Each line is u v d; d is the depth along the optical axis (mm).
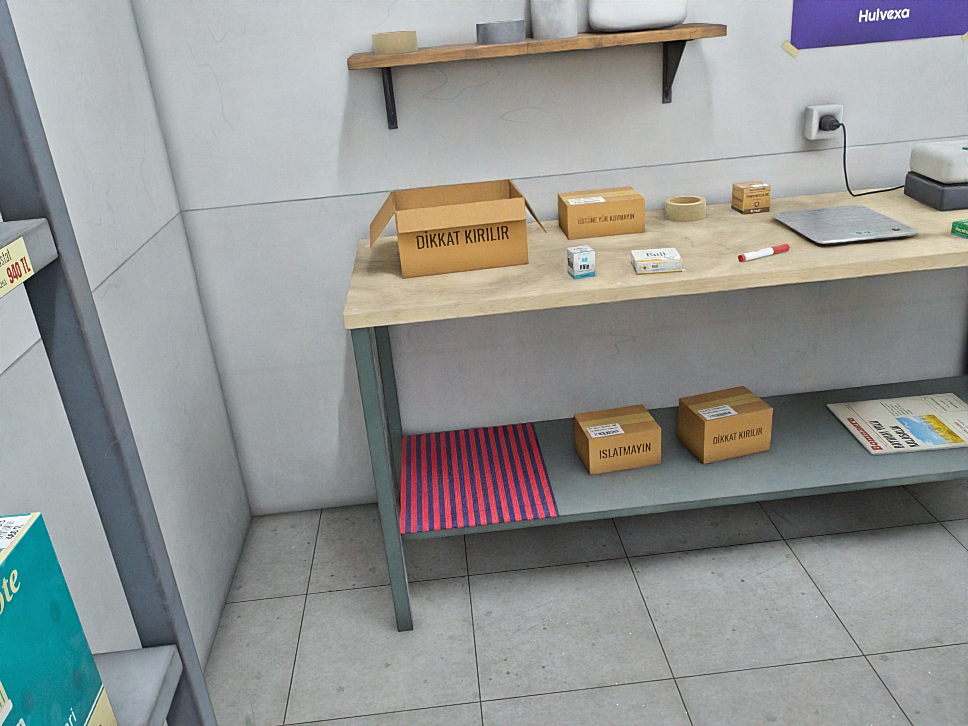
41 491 1336
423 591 2236
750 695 1827
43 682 568
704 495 2068
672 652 1962
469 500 2128
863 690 1814
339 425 2528
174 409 2010
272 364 2429
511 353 2474
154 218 2010
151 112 2070
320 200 2243
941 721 1725
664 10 1936
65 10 1622
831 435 2283
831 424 2337
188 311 2200
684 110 2220
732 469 2166
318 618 2171
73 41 1644
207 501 2193
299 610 2206
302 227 2270
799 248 1888
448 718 1835
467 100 2166
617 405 2575
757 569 2209
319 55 2094
